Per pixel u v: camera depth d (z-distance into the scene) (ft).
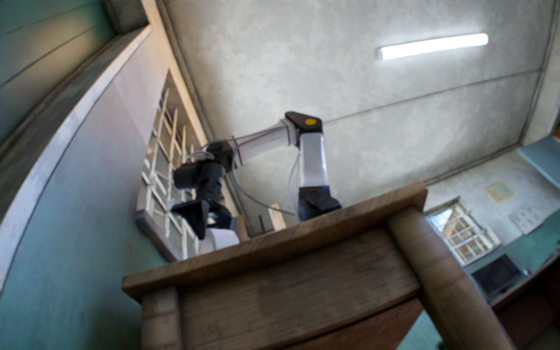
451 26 6.248
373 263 1.147
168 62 4.400
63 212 1.047
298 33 5.648
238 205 8.219
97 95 1.658
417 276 1.052
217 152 2.235
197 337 1.034
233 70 5.836
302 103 6.803
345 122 7.495
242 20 5.187
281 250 1.199
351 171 8.757
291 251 1.224
